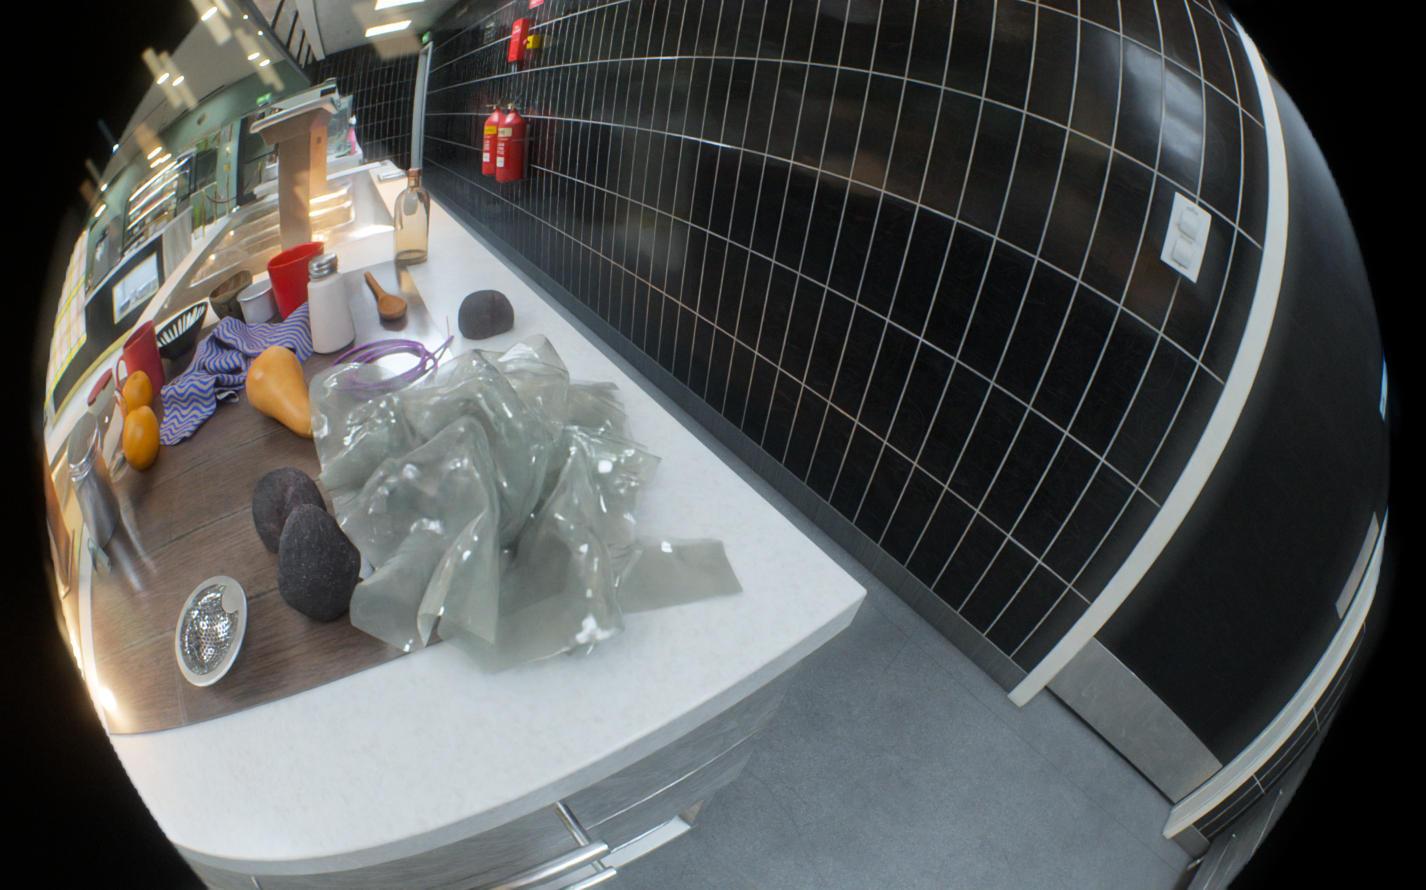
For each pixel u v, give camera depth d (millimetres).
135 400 285
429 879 249
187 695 151
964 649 1327
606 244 2207
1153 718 903
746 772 1028
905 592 1461
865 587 1506
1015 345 1006
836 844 889
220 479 303
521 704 244
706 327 1836
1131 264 728
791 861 854
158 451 297
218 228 1138
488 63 2869
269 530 256
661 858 837
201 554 241
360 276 660
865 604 1455
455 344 523
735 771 536
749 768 1037
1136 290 738
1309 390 443
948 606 1345
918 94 949
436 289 636
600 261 2293
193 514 264
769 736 1108
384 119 5306
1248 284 501
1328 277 273
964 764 1051
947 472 1247
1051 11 579
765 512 387
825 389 1495
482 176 3391
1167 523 778
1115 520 900
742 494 399
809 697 1202
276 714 186
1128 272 740
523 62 2411
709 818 928
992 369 1070
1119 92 574
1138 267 717
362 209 1025
